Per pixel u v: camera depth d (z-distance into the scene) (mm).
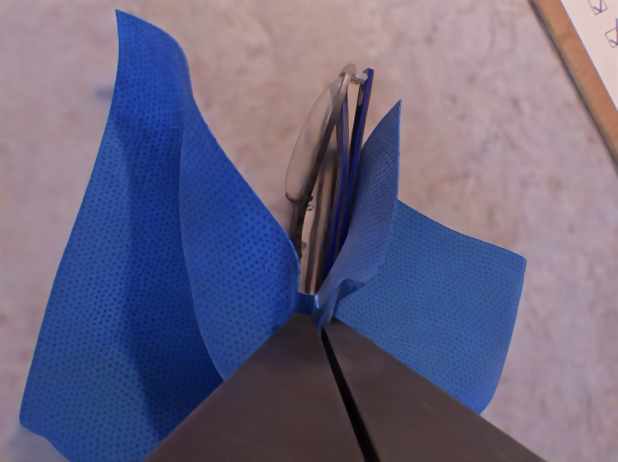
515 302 192
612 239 226
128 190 174
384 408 61
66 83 172
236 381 64
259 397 59
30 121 169
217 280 139
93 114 174
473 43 214
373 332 172
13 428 161
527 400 209
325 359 81
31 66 170
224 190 134
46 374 160
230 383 63
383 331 173
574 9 224
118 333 169
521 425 208
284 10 194
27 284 165
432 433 54
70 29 174
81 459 153
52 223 168
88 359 165
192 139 137
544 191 218
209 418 51
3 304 163
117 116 175
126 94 174
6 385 162
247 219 133
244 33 189
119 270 171
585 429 215
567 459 212
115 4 178
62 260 167
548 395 212
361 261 131
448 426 57
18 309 164
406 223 199
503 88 217
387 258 194
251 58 189
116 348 168
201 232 140
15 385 162
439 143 207
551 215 218
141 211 174
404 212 199
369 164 164
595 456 216
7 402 161
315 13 197
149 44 162
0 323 162
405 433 53
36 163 168
